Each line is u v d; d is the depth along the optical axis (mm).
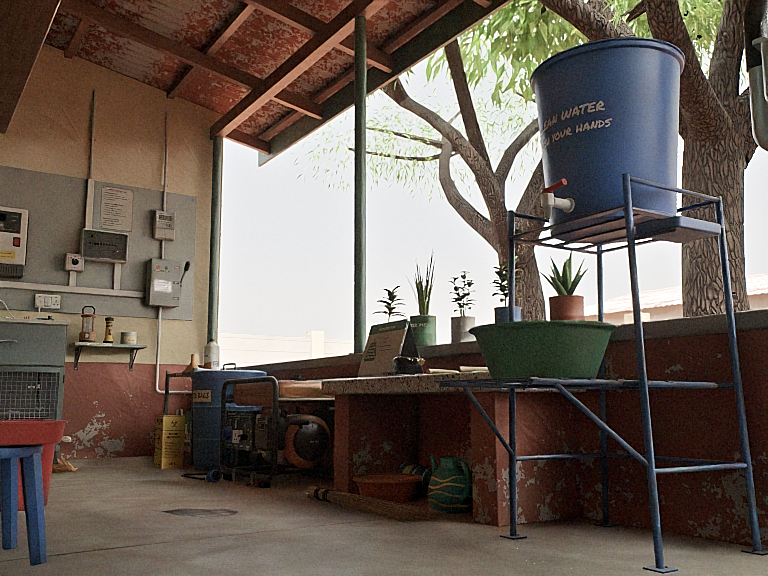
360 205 3623
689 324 1993
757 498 1816
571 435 2285
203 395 3916
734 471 1869
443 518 2234
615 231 1935
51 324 4433
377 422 2880
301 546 1801
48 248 4794
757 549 1745
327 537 1920
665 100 1852
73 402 4776
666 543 1853
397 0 3993
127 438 4930
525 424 2186
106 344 4753
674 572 1537
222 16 4395
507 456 2131
